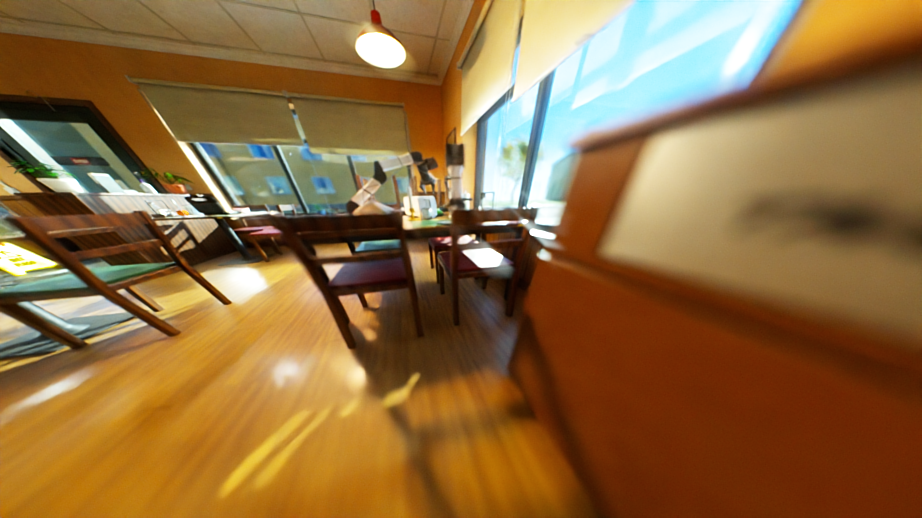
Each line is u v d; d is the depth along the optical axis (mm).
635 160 256
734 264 196
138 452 554
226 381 769
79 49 1759
